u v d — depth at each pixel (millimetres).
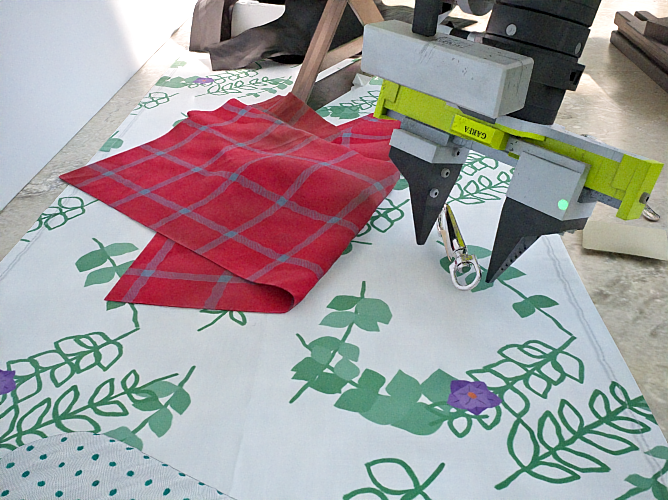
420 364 353
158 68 816
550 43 348
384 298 403
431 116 417
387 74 335
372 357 358
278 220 483
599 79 736
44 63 580
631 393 331
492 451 302
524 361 352
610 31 901
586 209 370
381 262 437
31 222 497
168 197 519
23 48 545
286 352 364
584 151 351
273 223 479
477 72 294
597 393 332
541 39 347
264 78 770
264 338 374
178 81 769
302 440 311
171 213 496
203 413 327
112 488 288
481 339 368
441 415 322
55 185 548
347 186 495
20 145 540
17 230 487
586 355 355
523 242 388
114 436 316
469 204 500
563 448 303
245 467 299
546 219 360
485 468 295
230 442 311
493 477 290
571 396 330
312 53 649
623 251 432
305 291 398
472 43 314
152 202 514
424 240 442
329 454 303
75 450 307
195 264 439
